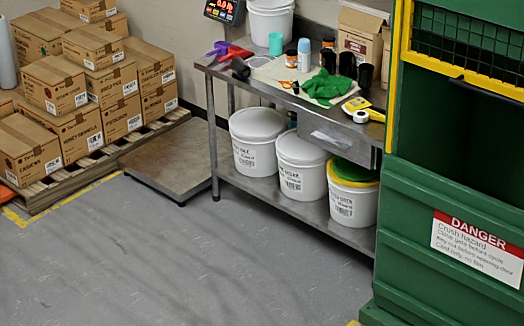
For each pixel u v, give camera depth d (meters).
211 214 4.677
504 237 3.179
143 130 5.430
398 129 3.399
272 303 4.079
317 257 4.355
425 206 3.432
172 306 4.076
